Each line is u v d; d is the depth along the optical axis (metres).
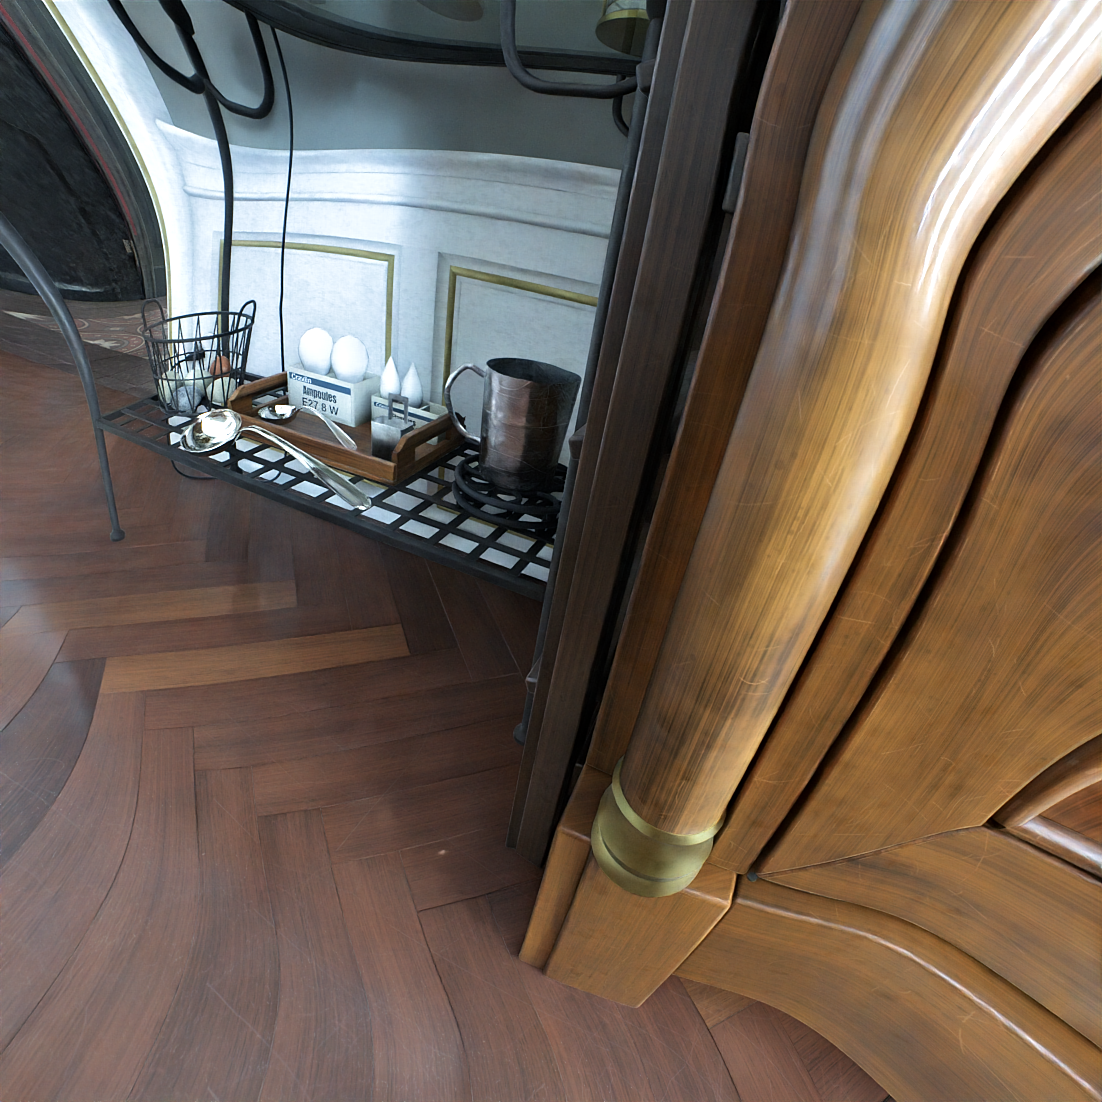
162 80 0.927
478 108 0.763
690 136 0.262
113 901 0.493
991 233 0.185
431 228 0.866
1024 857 0.288
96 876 0.507
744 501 0.235
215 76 0.885
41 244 2.264
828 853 0.339
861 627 0.273
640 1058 0.453
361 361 0.895
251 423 0.834
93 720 0.640
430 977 0.492
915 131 0.154
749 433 0.229
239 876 0.533
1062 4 0.146
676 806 0.320
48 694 0.661
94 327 2.082
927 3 0.151
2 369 1.535
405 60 0.723
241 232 0.992
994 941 0.322
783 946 0.375
